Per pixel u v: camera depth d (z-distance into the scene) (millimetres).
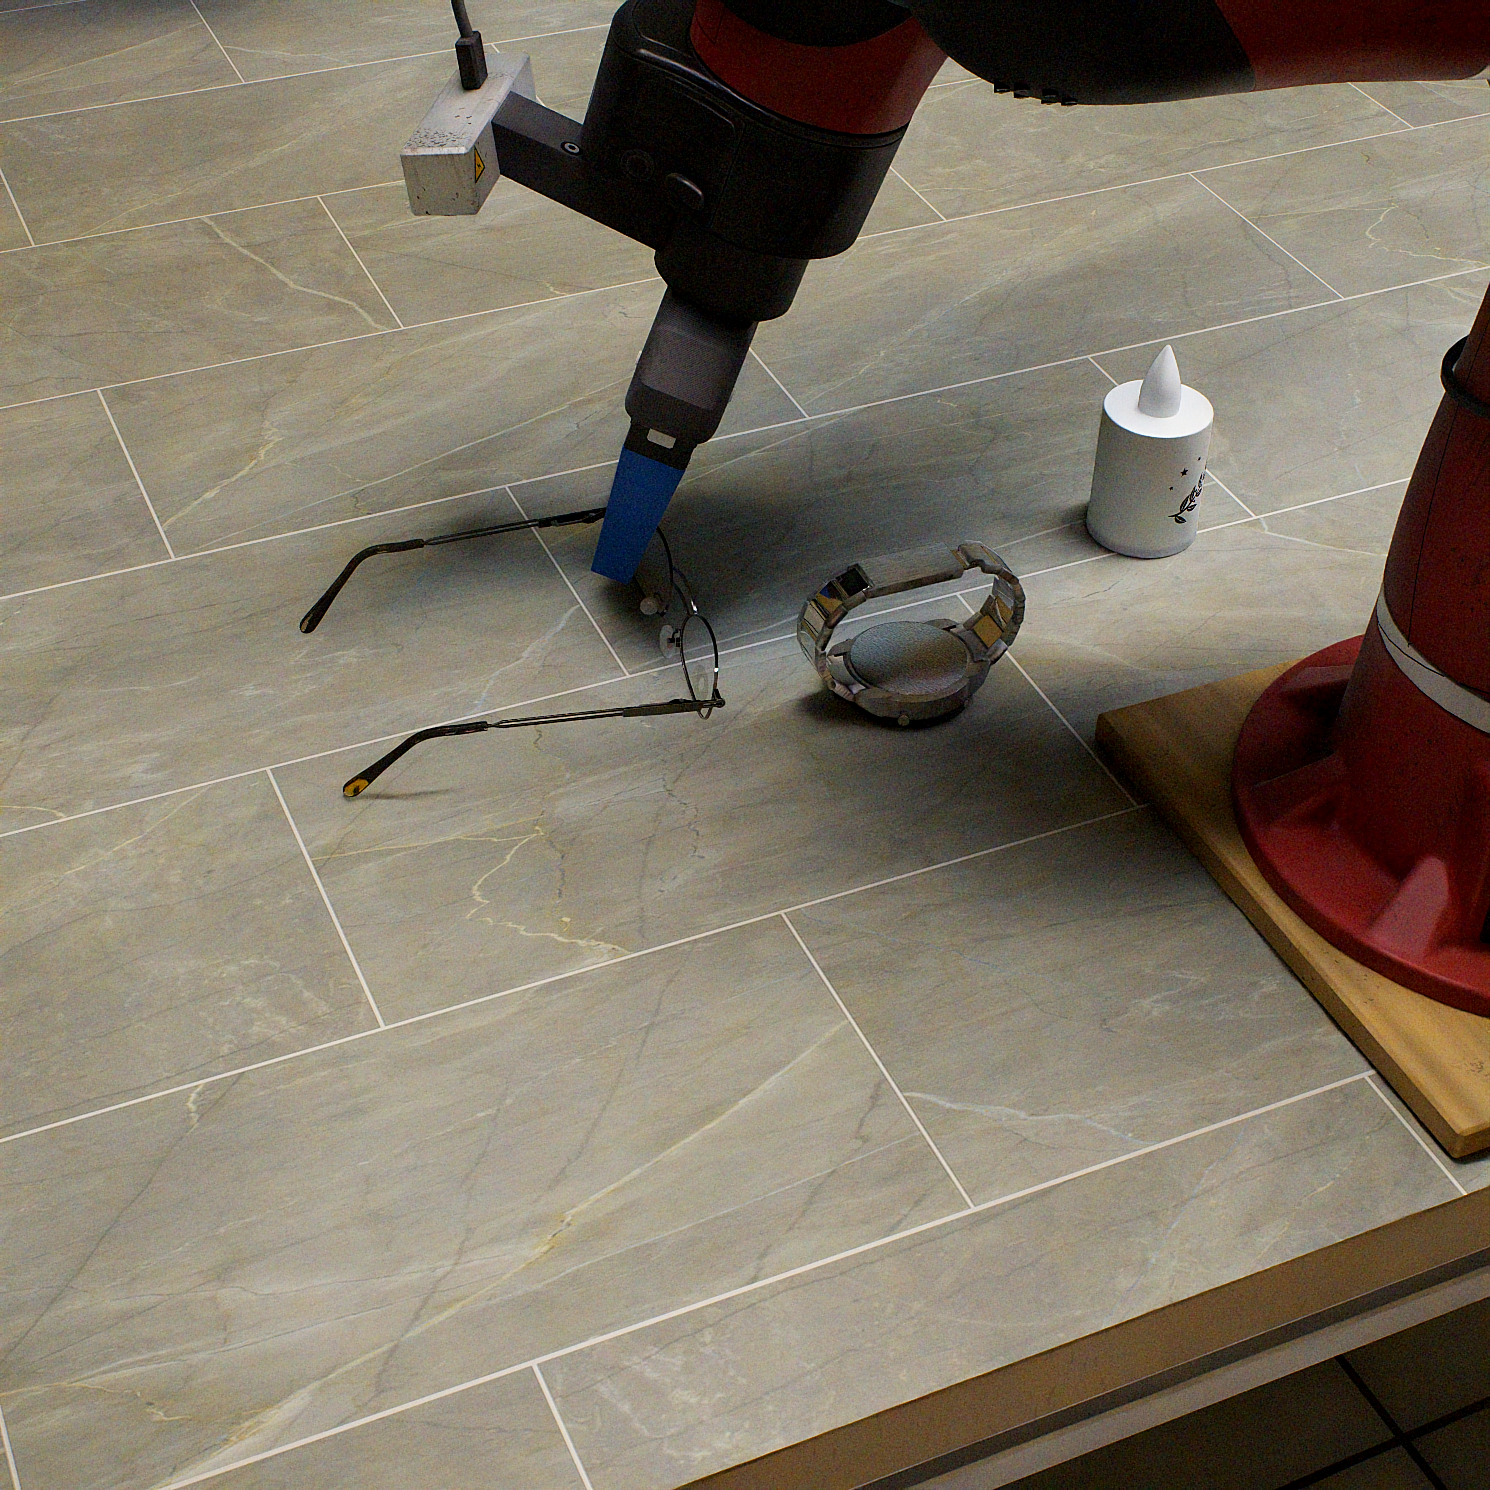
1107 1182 752
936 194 1251
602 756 903
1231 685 922
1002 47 690
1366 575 1001
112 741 905
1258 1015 808
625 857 861
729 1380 694
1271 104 1341
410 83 1339
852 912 842
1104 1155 761
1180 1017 807
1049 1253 731
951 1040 797
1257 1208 746
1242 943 834
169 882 847
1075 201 1248
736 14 803
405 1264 723
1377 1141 767
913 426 1082
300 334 1132
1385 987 800
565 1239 731
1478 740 778
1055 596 986
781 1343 704
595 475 1047
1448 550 762
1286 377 1120
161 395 1089
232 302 1153
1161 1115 774
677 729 916
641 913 840
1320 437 1081
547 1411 685
